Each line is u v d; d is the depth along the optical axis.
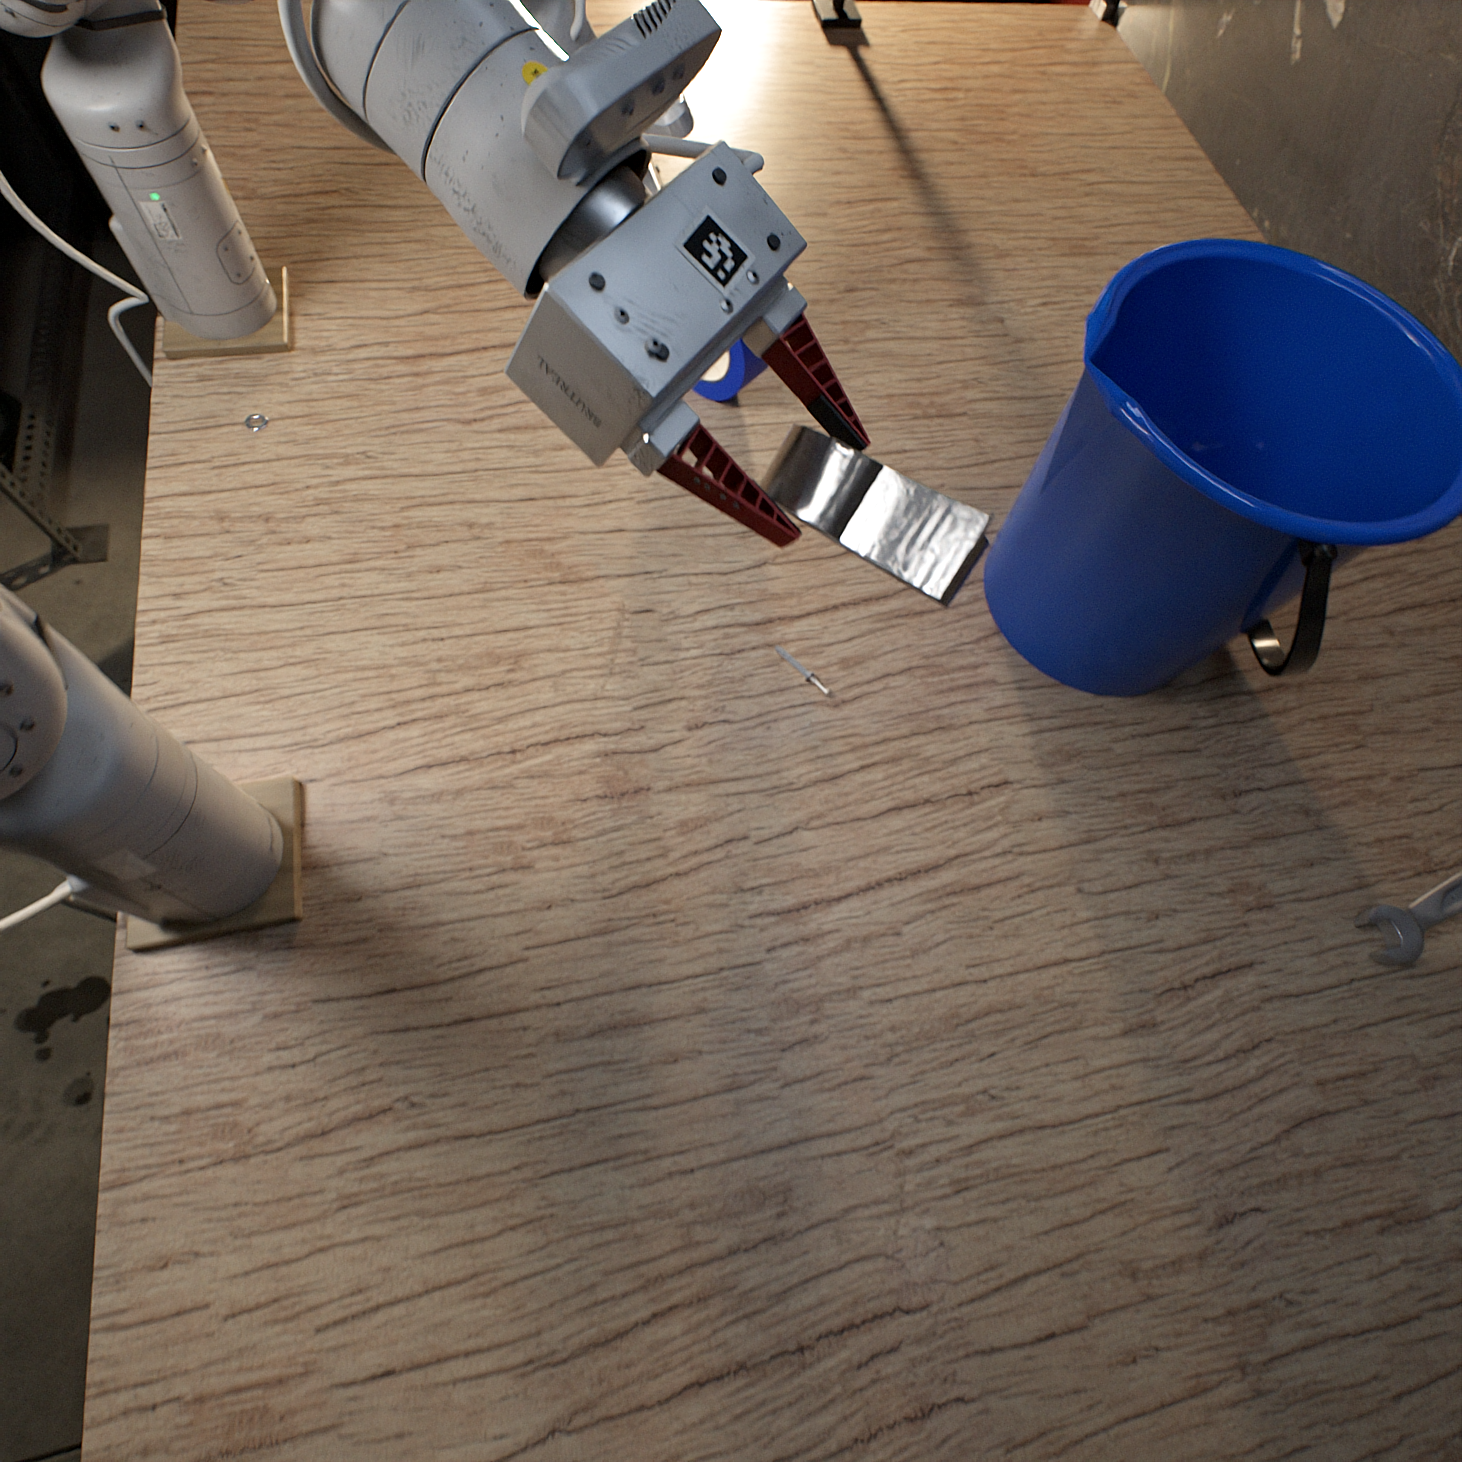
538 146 0.258
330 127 0.944
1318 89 0.968
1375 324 0.597
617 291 0.297
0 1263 1.149
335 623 0.682
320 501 0.730
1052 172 1.073
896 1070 0.586
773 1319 0.515
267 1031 0.550
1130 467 0.545
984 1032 0.604
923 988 0.613
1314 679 0.776
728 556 0.757
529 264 0.310
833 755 0.685
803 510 0.347
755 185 0.338
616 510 0.764
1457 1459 0.526
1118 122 1.142
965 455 0.845
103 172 0.641
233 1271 0.494
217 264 0.722
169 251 0.697
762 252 0.334
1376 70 0.904
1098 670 0.703
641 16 0.268
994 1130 0.577
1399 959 0.651
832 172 1.019
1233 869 0.683
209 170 0.678
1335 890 0.686
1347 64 0.932
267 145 0.918
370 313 0.831
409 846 0.612
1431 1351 0.551
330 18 0.279
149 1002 0.549
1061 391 0.902
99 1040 1.277
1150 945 0.647
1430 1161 0.603
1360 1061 0.628
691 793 0.656
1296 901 0.678
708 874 0.630
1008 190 1.046
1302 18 0.973
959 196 1.028
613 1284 0.513
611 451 0.336
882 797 0.674
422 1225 0.514
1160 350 0.667
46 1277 1.148
